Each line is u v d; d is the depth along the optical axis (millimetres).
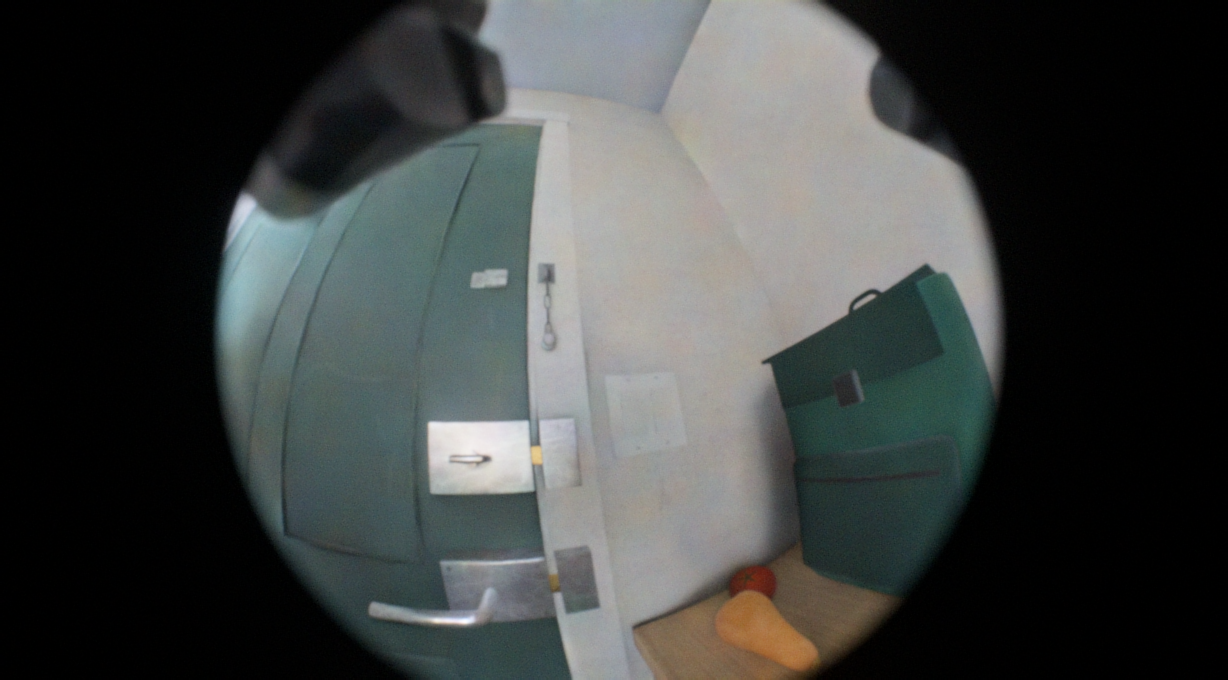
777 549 308
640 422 335
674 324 434
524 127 603
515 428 264
